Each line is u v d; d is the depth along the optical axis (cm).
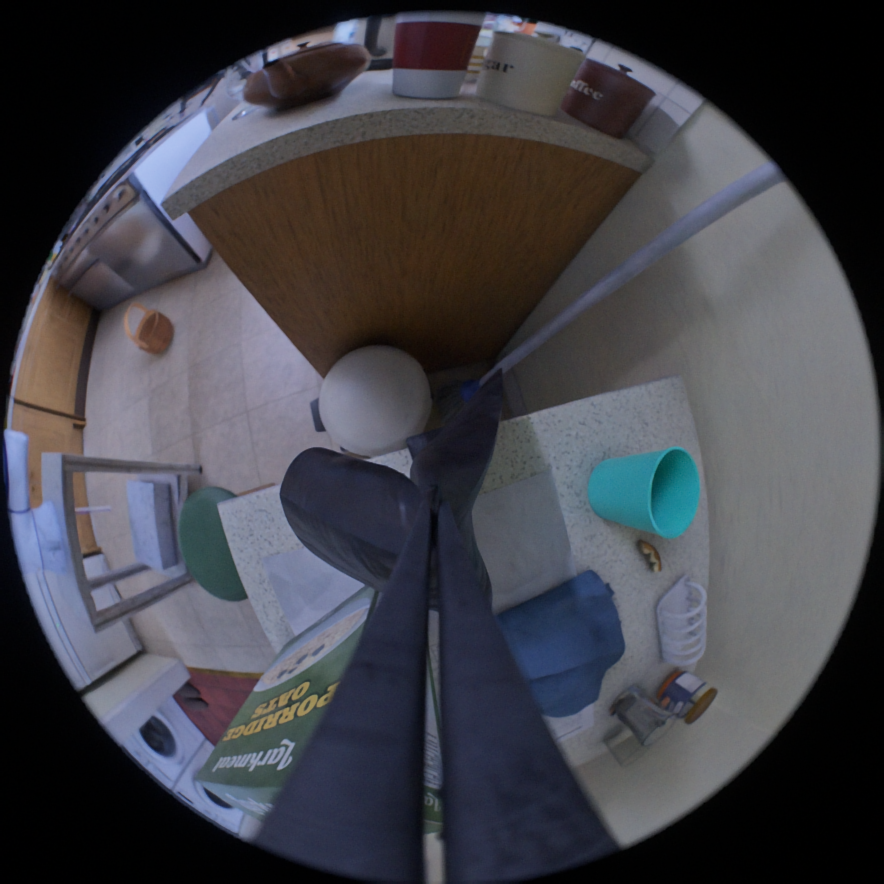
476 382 74.5
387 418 58.0
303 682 12.0
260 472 94.8
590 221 35.0
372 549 10.8
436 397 99.3
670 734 22.5
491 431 14.7
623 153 17.7
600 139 16.2
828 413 8.7
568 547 27.6
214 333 95.5
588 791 18.8
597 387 56.7
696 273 23.7
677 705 21.5
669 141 11.7
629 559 28.4
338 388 57.8
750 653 18.0
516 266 48.1
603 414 29.2
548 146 19.2
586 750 26.0
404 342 71.5
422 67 8.1
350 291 43.4
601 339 50.3
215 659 83.7
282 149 13.2
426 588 5.3
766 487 21.0
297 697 10.4
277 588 24.2
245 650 87.1
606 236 36.6
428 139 17.7
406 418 59.1
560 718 26.0
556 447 28.2
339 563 13.5
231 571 48.4
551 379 74.5
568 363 64.5
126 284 70.8
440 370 103.9
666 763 15.2
